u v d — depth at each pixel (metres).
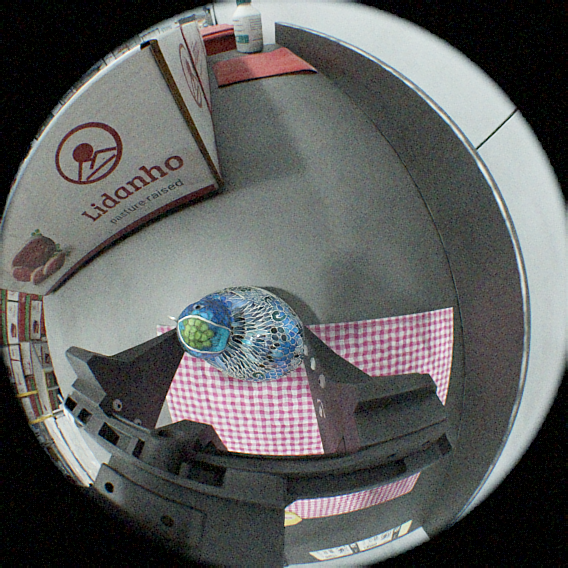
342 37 0.110
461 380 0.157
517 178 0.053
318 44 0.146
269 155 0.185
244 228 0.175
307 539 0.120
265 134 0.189
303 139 0.188
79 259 0.150
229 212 0.177
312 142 0.187
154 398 0.081
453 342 0.163
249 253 0.173
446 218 0.154
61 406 0.858
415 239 0.175
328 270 0.171
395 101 0.130
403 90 0.107
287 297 0.169
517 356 0.074
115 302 0.168
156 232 0.176
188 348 0.091
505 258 0.088
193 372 0.161
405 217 0.178
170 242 0.175
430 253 0.174
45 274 0.116
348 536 0.118
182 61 0.053
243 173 0.182
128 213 0.139
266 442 0.153
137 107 0.051
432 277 0.171
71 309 0.166
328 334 0.165
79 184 0.071
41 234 0.070
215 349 0.096
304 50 0.191
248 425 0.155
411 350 0.162
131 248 0.175
